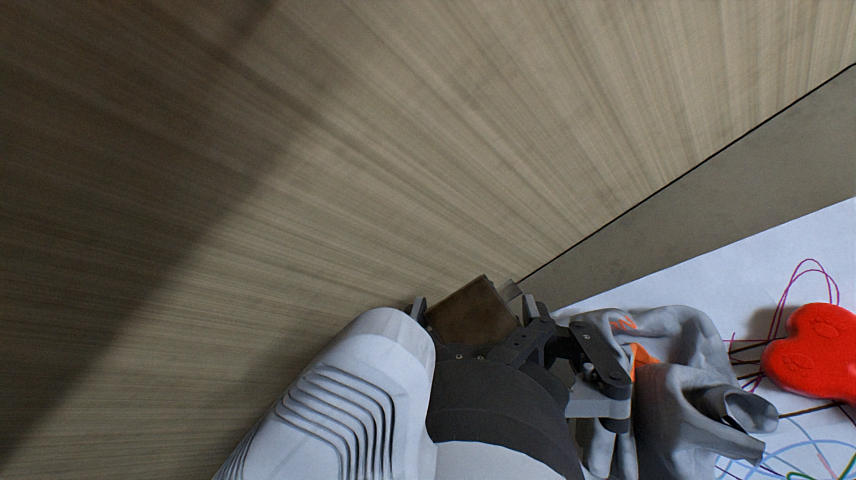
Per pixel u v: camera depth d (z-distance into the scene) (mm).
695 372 314
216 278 316
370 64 219
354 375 87
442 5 206
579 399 168
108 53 178
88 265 267
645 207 412
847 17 303
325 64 211
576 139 317
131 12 169
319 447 93
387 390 87
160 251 277
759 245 340
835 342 275
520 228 394
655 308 343
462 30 219
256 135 231
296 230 301
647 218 407
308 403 92
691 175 394
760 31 287
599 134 321
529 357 206
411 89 238
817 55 327
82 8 164
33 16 161
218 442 601
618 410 165
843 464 270
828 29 307
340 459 95
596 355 186
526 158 317
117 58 181
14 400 360
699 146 377
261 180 256
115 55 180
